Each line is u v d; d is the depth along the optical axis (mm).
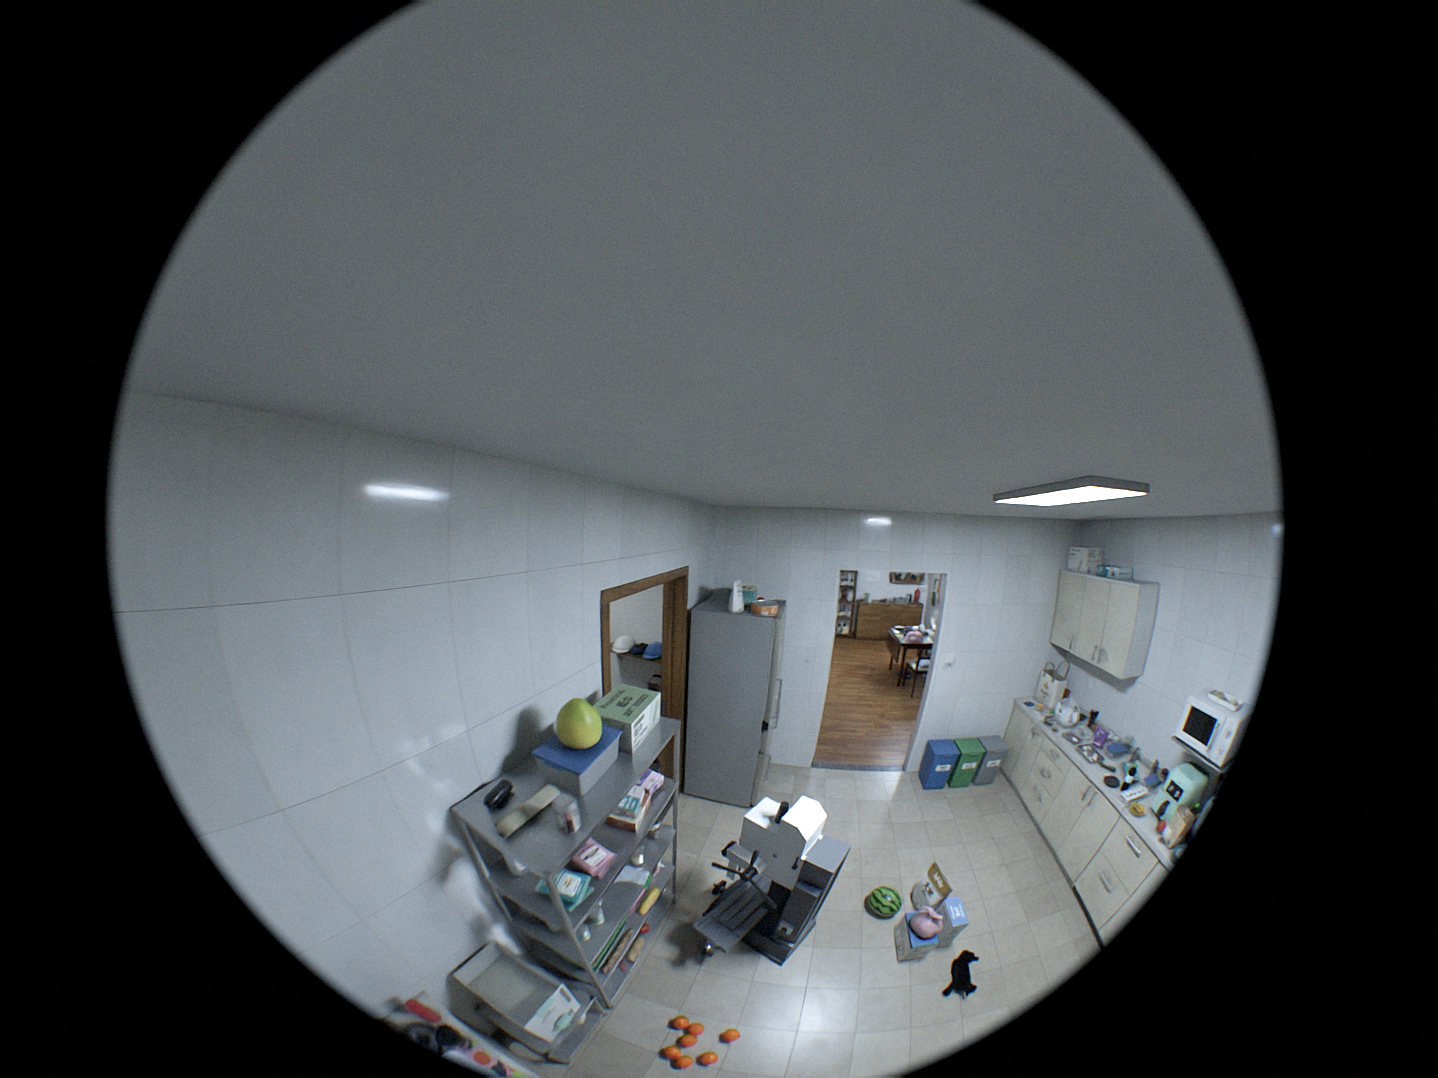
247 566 250
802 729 2812
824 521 2822
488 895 581
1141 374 121
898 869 1313
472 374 335
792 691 2864
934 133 57
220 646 168
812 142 84
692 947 935
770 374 354
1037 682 2004
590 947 555
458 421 517
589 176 108
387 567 566
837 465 857
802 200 121
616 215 138
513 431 611
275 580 308
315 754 304
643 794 1112
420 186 82
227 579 205
